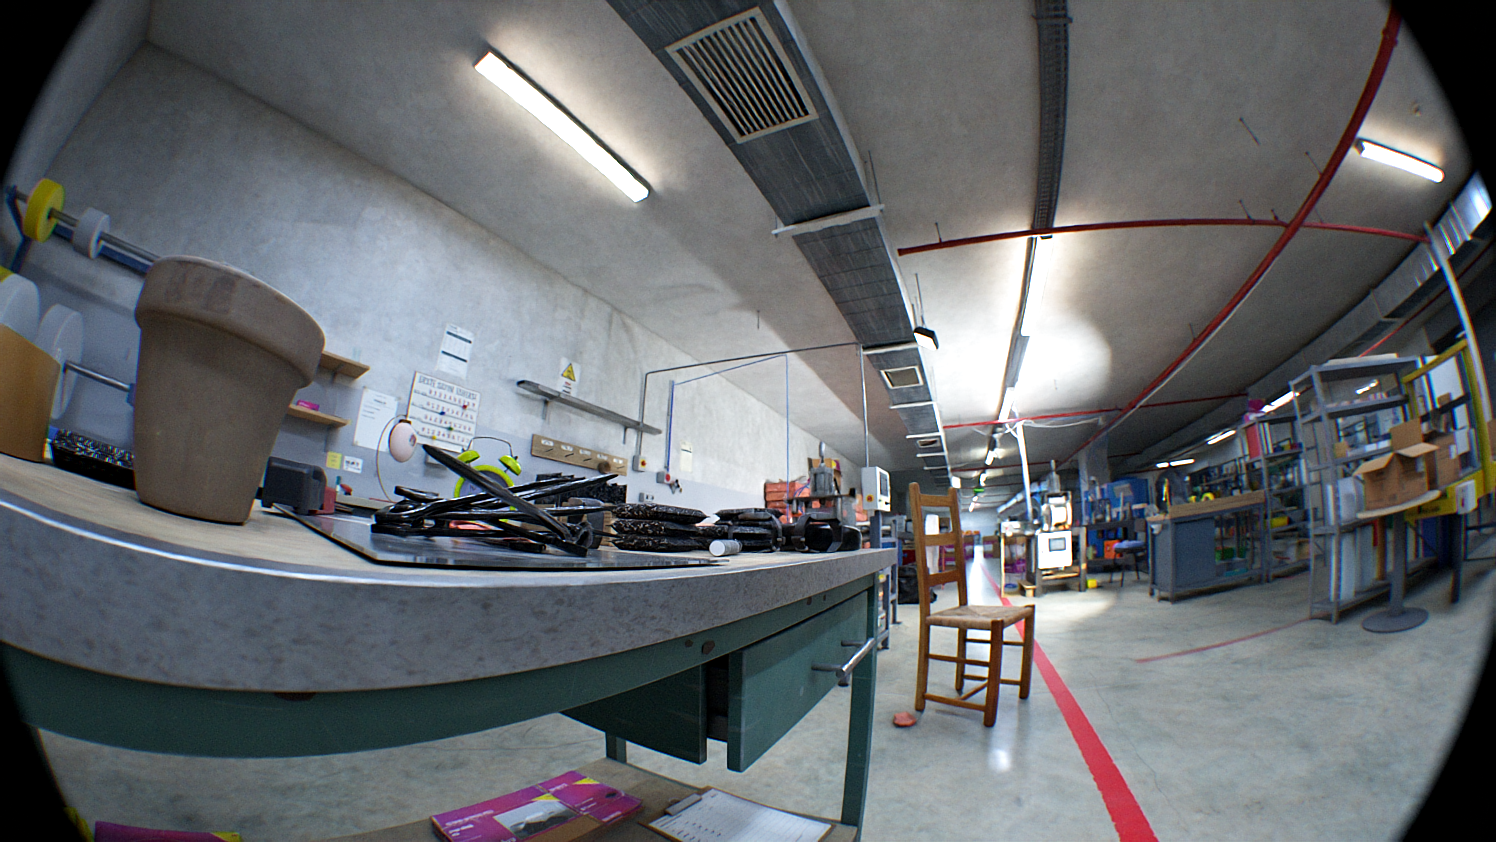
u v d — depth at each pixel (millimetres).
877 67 1440
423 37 1071
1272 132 828
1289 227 1166
